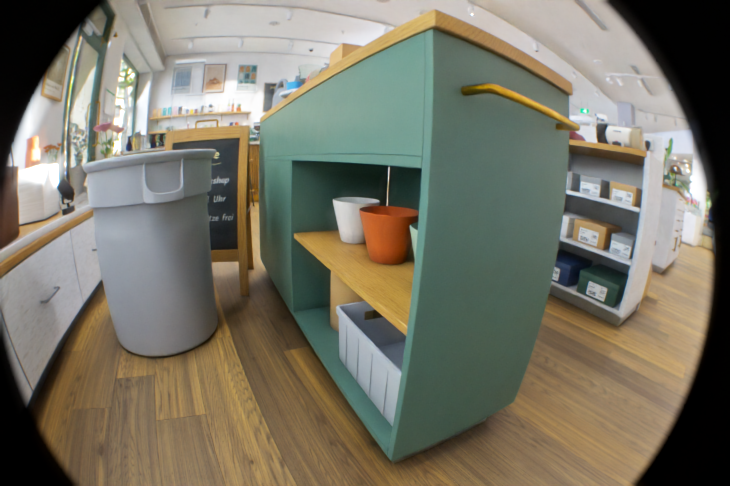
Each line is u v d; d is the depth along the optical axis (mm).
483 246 509
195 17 3613
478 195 474
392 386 655
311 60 6532
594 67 4058
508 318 605
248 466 624
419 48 396
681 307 1394
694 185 4576
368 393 763
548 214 576
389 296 647
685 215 4286
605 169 1557
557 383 920
